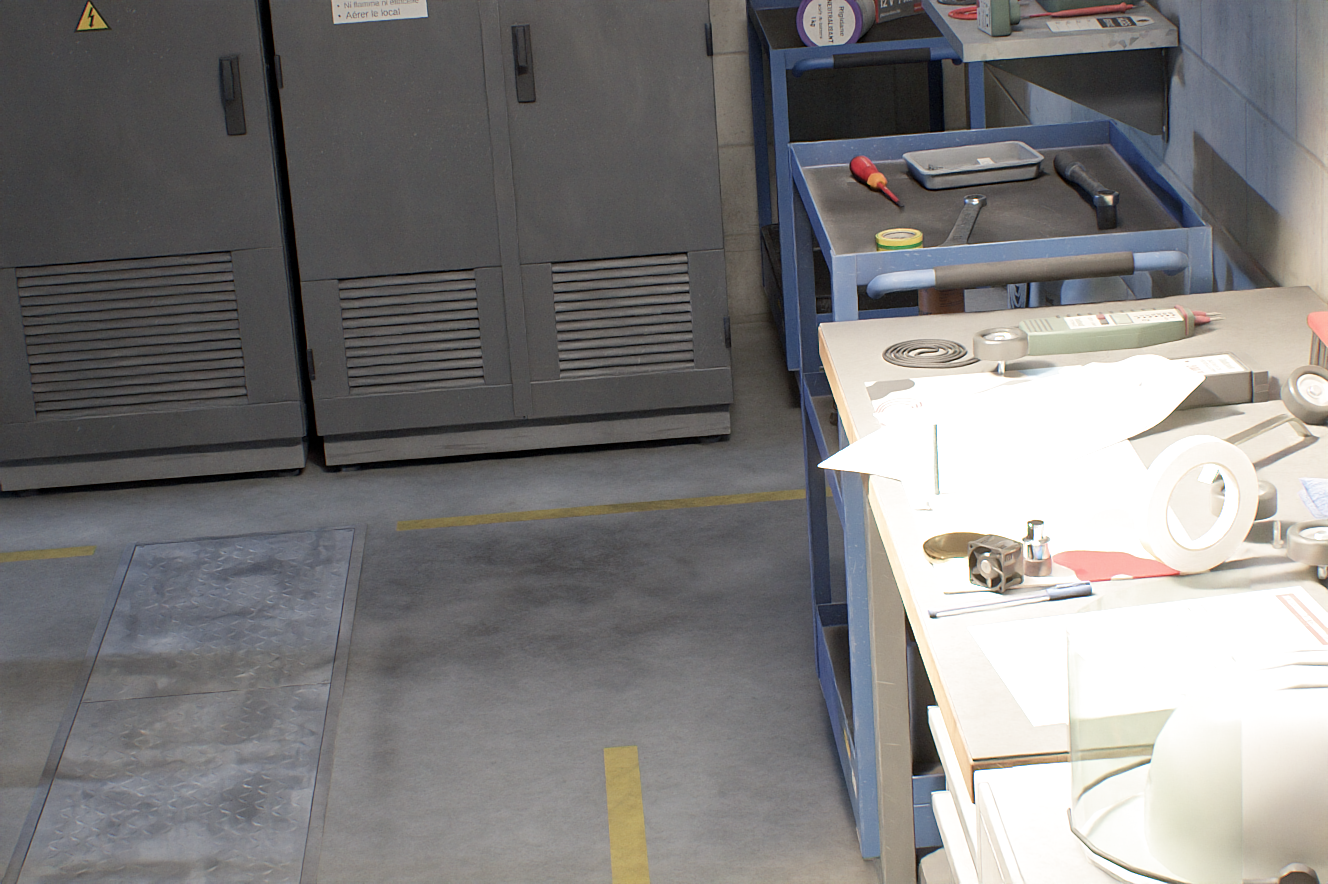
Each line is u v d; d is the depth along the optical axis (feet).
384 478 18.205
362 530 17.303
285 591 16.434
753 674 14.905
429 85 17.440
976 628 8.125
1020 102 17.989
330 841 13.399
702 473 17.899
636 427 18.283
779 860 12.921
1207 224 11.240
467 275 17.831
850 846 13.005
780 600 15.839
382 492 17.956
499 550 16.858
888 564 11.141
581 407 18.120
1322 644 7.861
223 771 14.184
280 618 16.046
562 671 15.107
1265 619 8.050
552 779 13.873
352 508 17.714
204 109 17.416
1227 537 8.406
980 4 13.346
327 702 14.903
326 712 14.805
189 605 16.326
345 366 17.959
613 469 18.080
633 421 18.270
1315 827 6.393
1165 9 13.453
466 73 17.429
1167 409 9.618
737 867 12.884
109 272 17.728
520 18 17.343
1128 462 9.318
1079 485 9.145
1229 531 8.405
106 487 18.395
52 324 17.817
